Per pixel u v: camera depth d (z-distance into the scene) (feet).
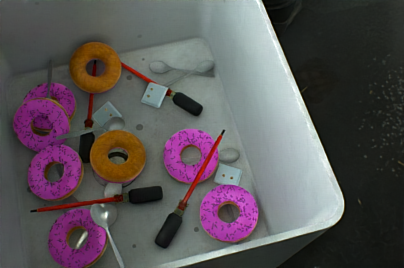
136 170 3.057
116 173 3.010
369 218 4.917
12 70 3.412
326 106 5.479
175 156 3.081
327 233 4.845
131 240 2.968
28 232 2.982
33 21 3.096
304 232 1.963
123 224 3.011
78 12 3.129
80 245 2.951
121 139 3.121
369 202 4.991
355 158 5.204
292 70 5.684
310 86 5.588
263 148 2.840
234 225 2.892
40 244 2.950
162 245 2.881
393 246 4.796
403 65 5.734
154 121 3.326
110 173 3.007
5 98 3.359
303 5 6.111
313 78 5.636
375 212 4.945
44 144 3.130
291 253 2.414
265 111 2.681
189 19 3.445
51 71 3.355
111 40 3.419
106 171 3.007
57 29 3.204
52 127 3.117
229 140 3.270
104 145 3.077
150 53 3.571
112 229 2.996
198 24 3.506
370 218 4.917
